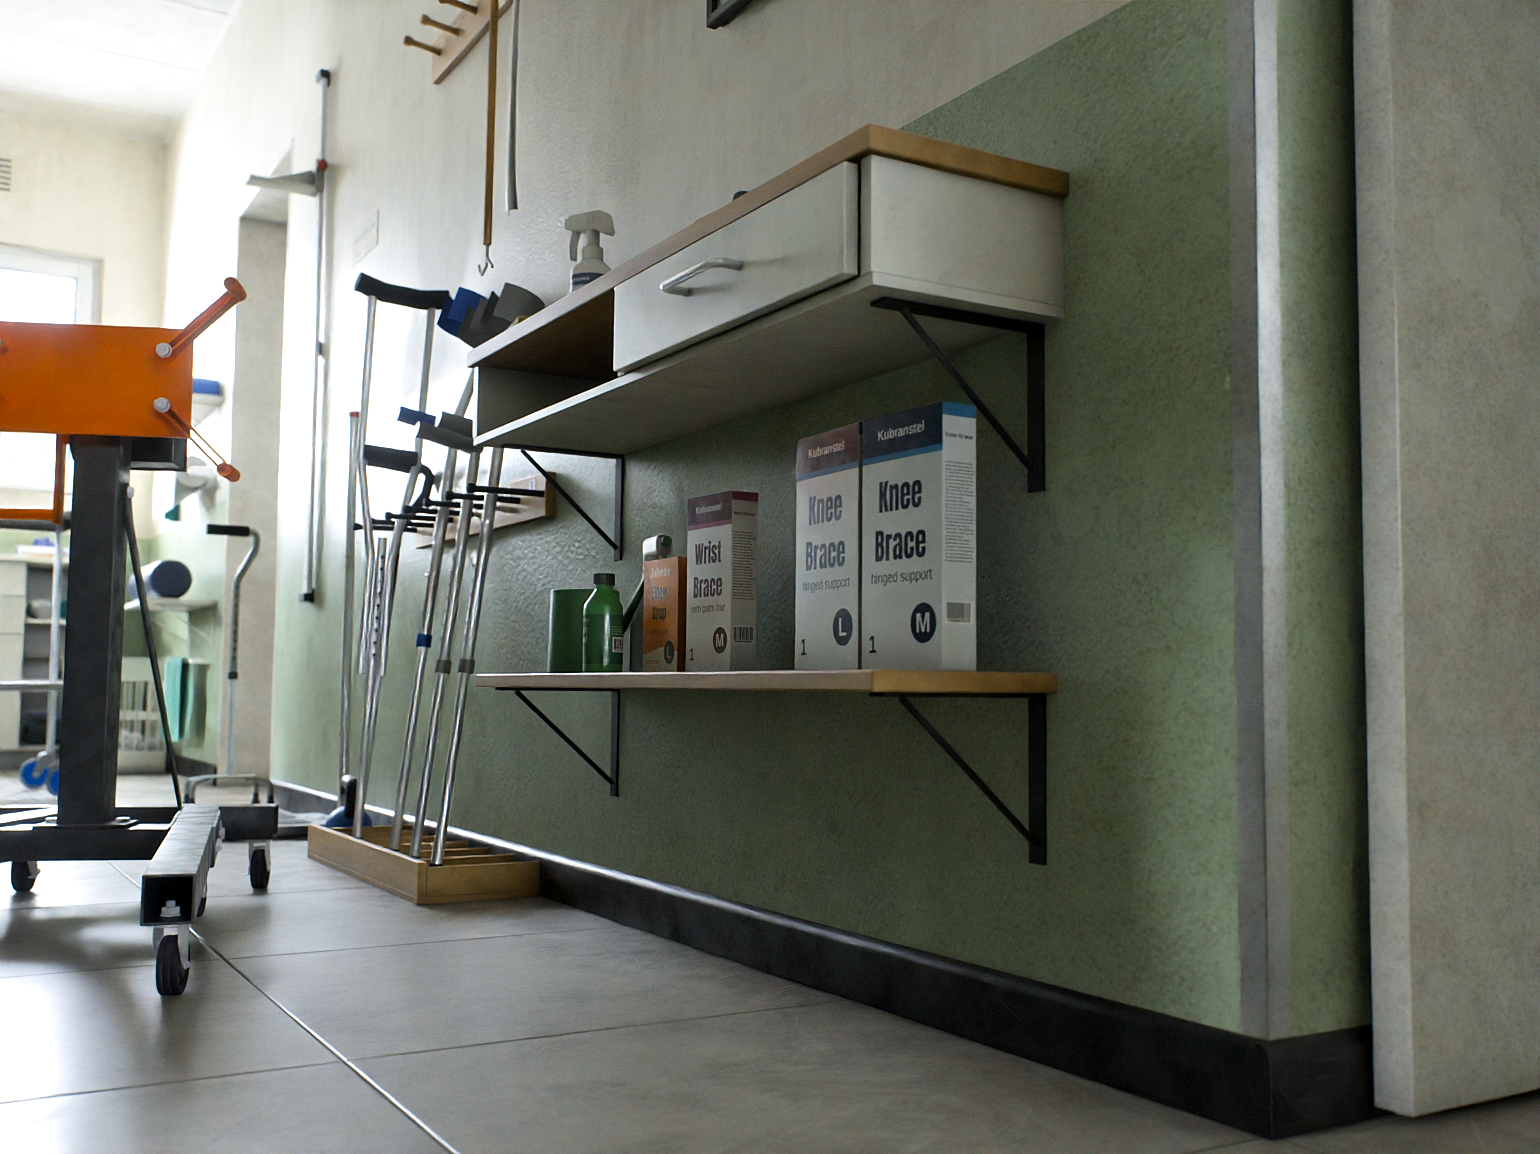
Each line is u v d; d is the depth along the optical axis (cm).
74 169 663.5
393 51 360.0
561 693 251.6
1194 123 132.2
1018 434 151.2
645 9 234.5
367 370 298.1
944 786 159.2
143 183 678.3
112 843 221.1
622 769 229.3
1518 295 135.4
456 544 267.4
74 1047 145.4
